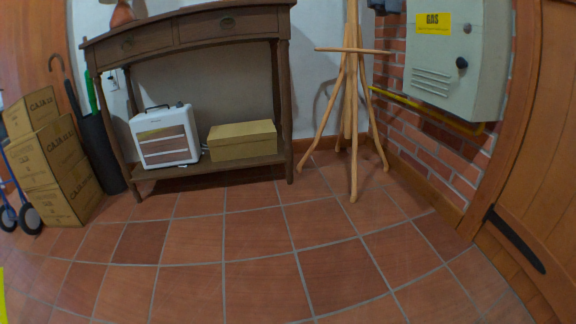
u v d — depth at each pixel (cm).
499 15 26.7
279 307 50.9
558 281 16.1
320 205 89.3
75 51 70.1
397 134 105.1
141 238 71.8
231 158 96.4
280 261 65.5
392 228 73.9
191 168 91.2
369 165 115.6
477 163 56.2
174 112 79.9
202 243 72.1
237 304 51.6
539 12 16.6
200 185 105.2
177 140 85.8
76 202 70.2
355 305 49.5
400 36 84.0
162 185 105.5
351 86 86.3
